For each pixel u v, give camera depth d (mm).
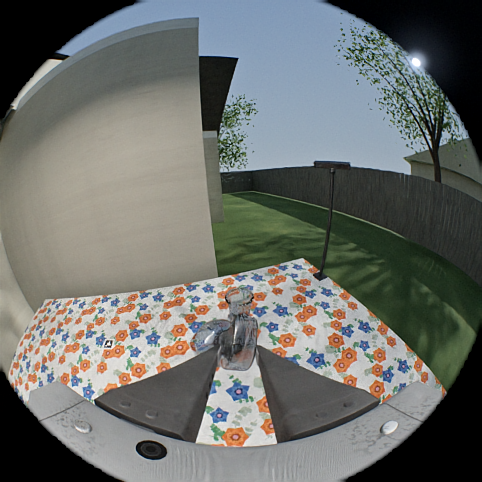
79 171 543
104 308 627
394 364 235
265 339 493
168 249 853
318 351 407
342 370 315
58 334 388
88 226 668
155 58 389
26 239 486
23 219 434
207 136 3697
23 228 451
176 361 421
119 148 583
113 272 803
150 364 398
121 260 795
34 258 555
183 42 365
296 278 799
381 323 415
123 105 486
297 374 67
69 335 412
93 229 684
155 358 423
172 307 667
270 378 68
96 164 570
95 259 742
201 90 2809
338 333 450
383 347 319
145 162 655
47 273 633
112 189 650
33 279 583
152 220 772
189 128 648
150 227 782
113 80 378
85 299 671
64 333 410
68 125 393
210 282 834
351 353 358
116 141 562
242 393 319
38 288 620
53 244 605
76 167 527
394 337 328
